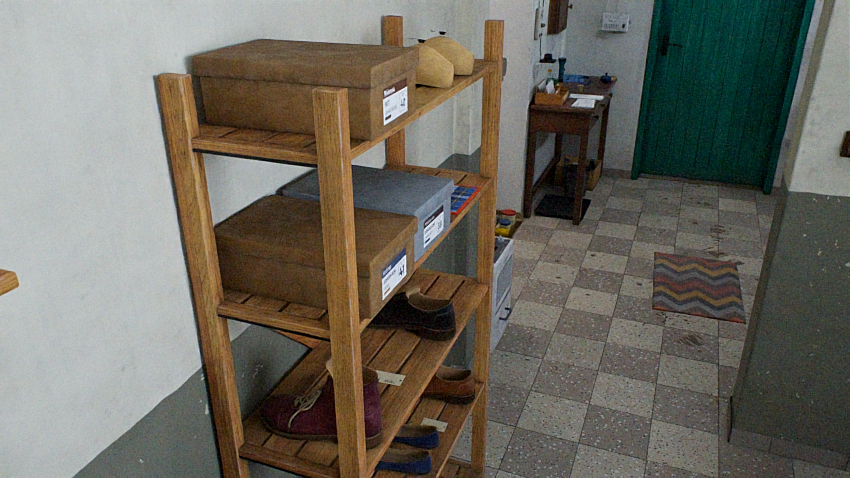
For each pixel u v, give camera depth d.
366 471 1.302
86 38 0.965
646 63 5.043
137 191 1.098
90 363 1.061
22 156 0.900
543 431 2.696
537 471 2.498
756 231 4.462
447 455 1.876
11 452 0.954
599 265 4.023
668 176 5.460
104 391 1.098
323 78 1.070
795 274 2.298
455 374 2.114
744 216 4.695
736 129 5.117
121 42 1.024
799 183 2.181
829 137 2.099
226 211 1.326
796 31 4.698
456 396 2.059
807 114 2.098
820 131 2.102
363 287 1.176
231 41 1.262
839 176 2.132
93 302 1.048
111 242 1.063
